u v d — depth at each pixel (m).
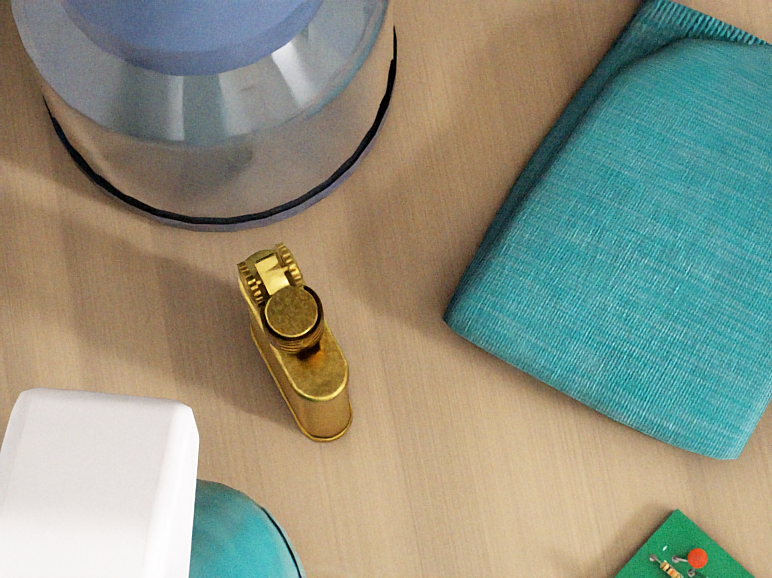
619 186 0.569
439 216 0.584
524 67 0.594
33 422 0.300
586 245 0.564
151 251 0.581
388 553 0.560
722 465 0.566
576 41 0.596
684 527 0.559
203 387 0.571
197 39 0.486
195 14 0.482
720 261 0.563
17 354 0.574
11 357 0.574
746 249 0.564
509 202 0.579
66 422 0.301
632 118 0.574
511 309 0.560
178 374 0.572
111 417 0.302
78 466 0.295
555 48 0.596
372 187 0.586
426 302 0.577
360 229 0.583
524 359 0.560
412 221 0.583
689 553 0.555
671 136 0.572
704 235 0.564
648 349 0.556
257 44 0.495
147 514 0.290
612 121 0.574
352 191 0.585
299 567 0.426
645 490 0.564
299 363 0.523
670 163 0.570
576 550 0.560
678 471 0.566
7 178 0.586
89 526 0.289
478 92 0.593
